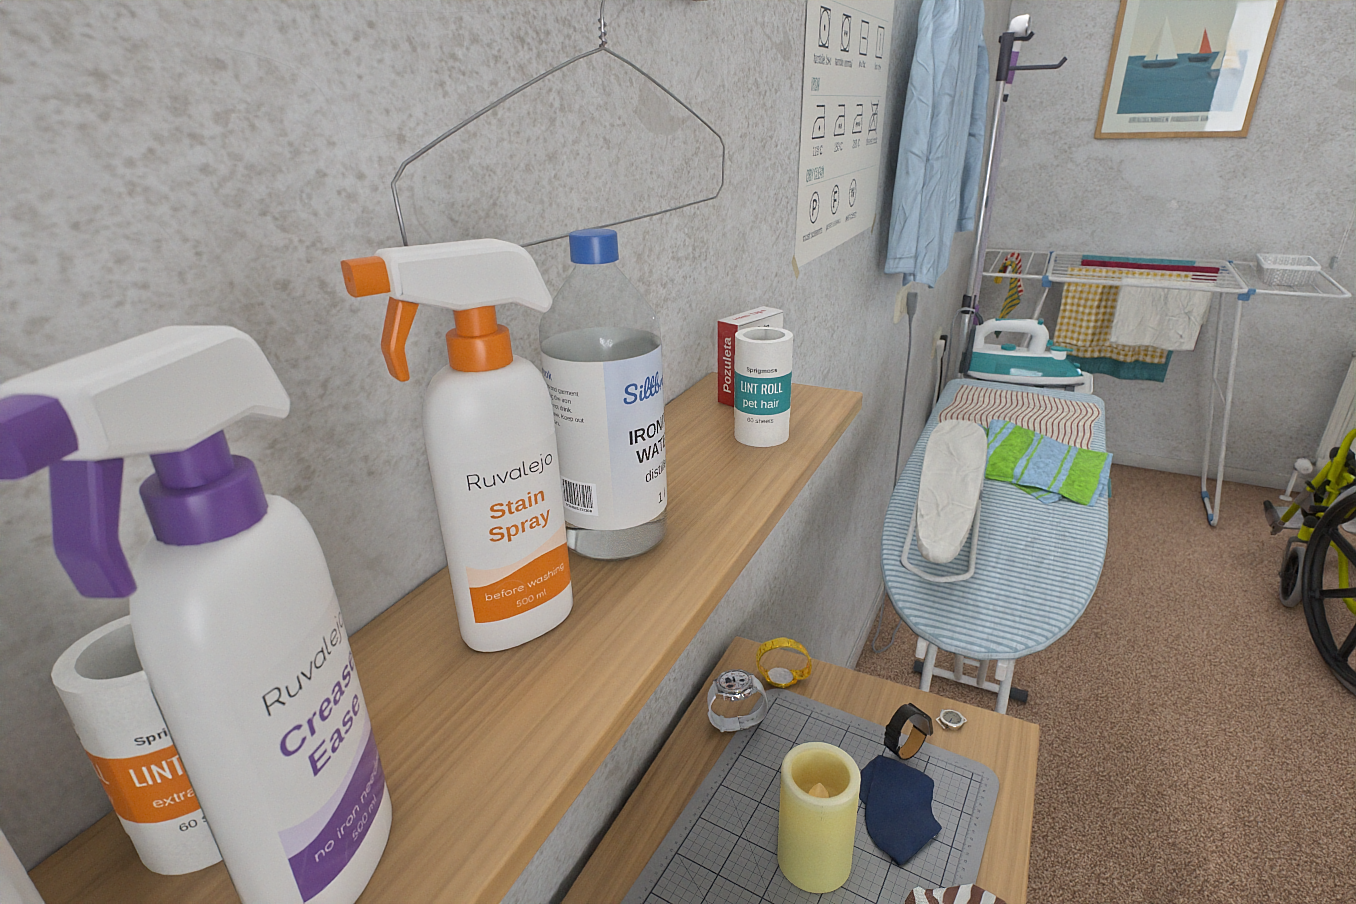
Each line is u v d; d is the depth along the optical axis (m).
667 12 0.668
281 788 0.260
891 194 1.617
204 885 0.313
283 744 0.256
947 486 1.177
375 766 0.316
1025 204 3.184
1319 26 2.590
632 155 0.657
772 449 0.689
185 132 0.329
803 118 1.029
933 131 1.438
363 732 0.305
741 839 0.806
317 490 0.422
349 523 0.446
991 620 1.043
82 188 0.298
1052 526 1.266
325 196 0.395
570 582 0.466
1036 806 1.793
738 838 0.807
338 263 0.409
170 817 0.304
